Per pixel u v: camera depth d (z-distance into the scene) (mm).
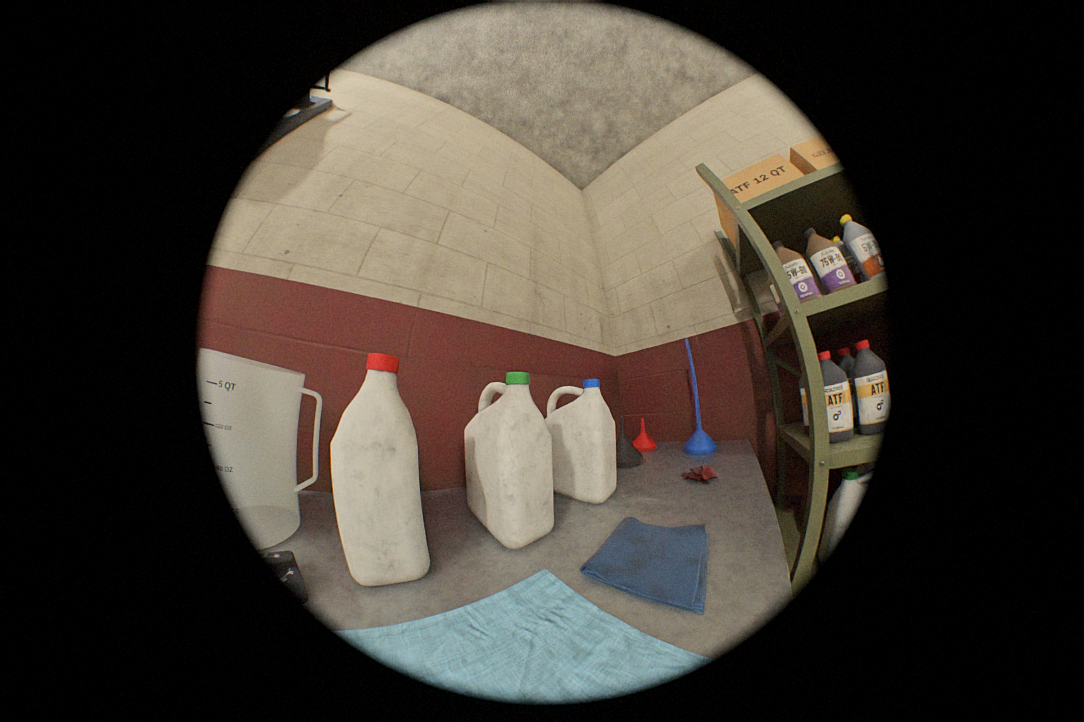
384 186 421
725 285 647
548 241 950
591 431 378
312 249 270
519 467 242
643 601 92
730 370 608
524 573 155
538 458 268
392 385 190
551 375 740
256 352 159
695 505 243
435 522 244
